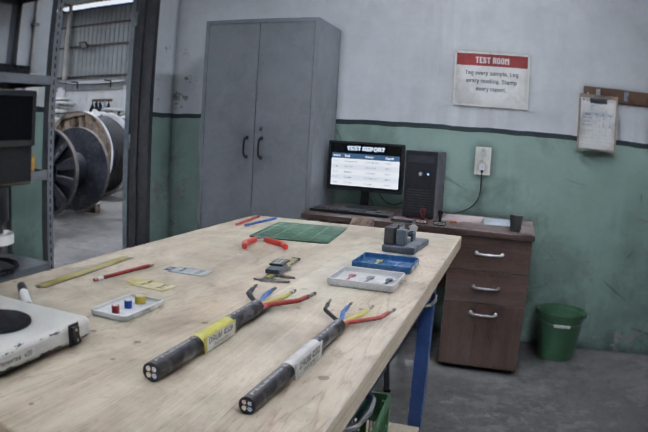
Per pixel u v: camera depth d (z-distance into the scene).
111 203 8.689
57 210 7.043
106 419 0.543
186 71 3.931
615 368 3.026
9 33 2.474
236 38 3.356
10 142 0.651
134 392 0.612
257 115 3.377
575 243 3.307
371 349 0.801
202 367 0.700
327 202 3.655
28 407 0.540
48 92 2.826
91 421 0.534
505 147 3.365
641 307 3.222
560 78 3.211
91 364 0.673
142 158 3.805
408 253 1.481
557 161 3.282
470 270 2.921
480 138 3.403
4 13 2.410
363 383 0.708
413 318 1.036
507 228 3.011
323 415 0.597
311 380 0.686
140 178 3.829
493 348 2.933
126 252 1.313
